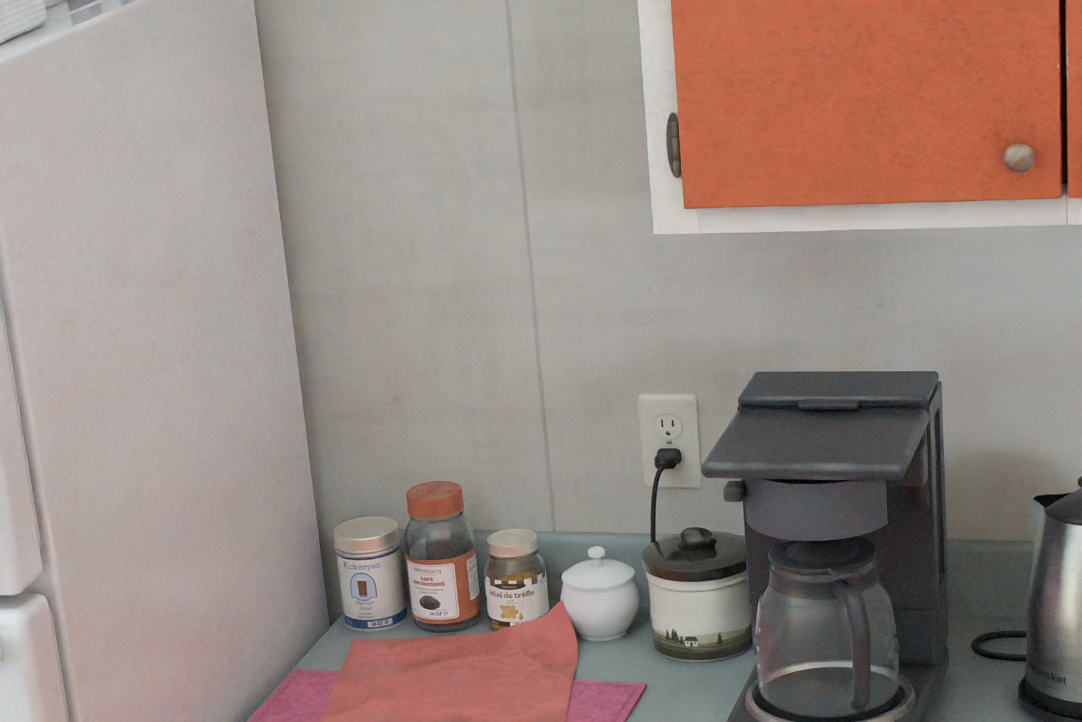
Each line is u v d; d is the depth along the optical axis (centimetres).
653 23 249.3
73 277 248.8
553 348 297.6
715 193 251.3
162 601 269.4
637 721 273.1
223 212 282.0
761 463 246.7
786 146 247.3
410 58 290.7
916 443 249.1
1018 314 277.8
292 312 307.3
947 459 286.4
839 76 243.1
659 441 296.7
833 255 282.3
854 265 281.9
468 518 309.3
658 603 286.2
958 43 238.3
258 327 292.0
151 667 267.2
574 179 289.3
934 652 266.7
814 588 253.0
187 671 275.7
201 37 275.6
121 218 258.3
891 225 248.5
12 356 239.5
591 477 301.9
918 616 265.7
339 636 304.9
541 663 290.3
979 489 286.4
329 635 305.5
